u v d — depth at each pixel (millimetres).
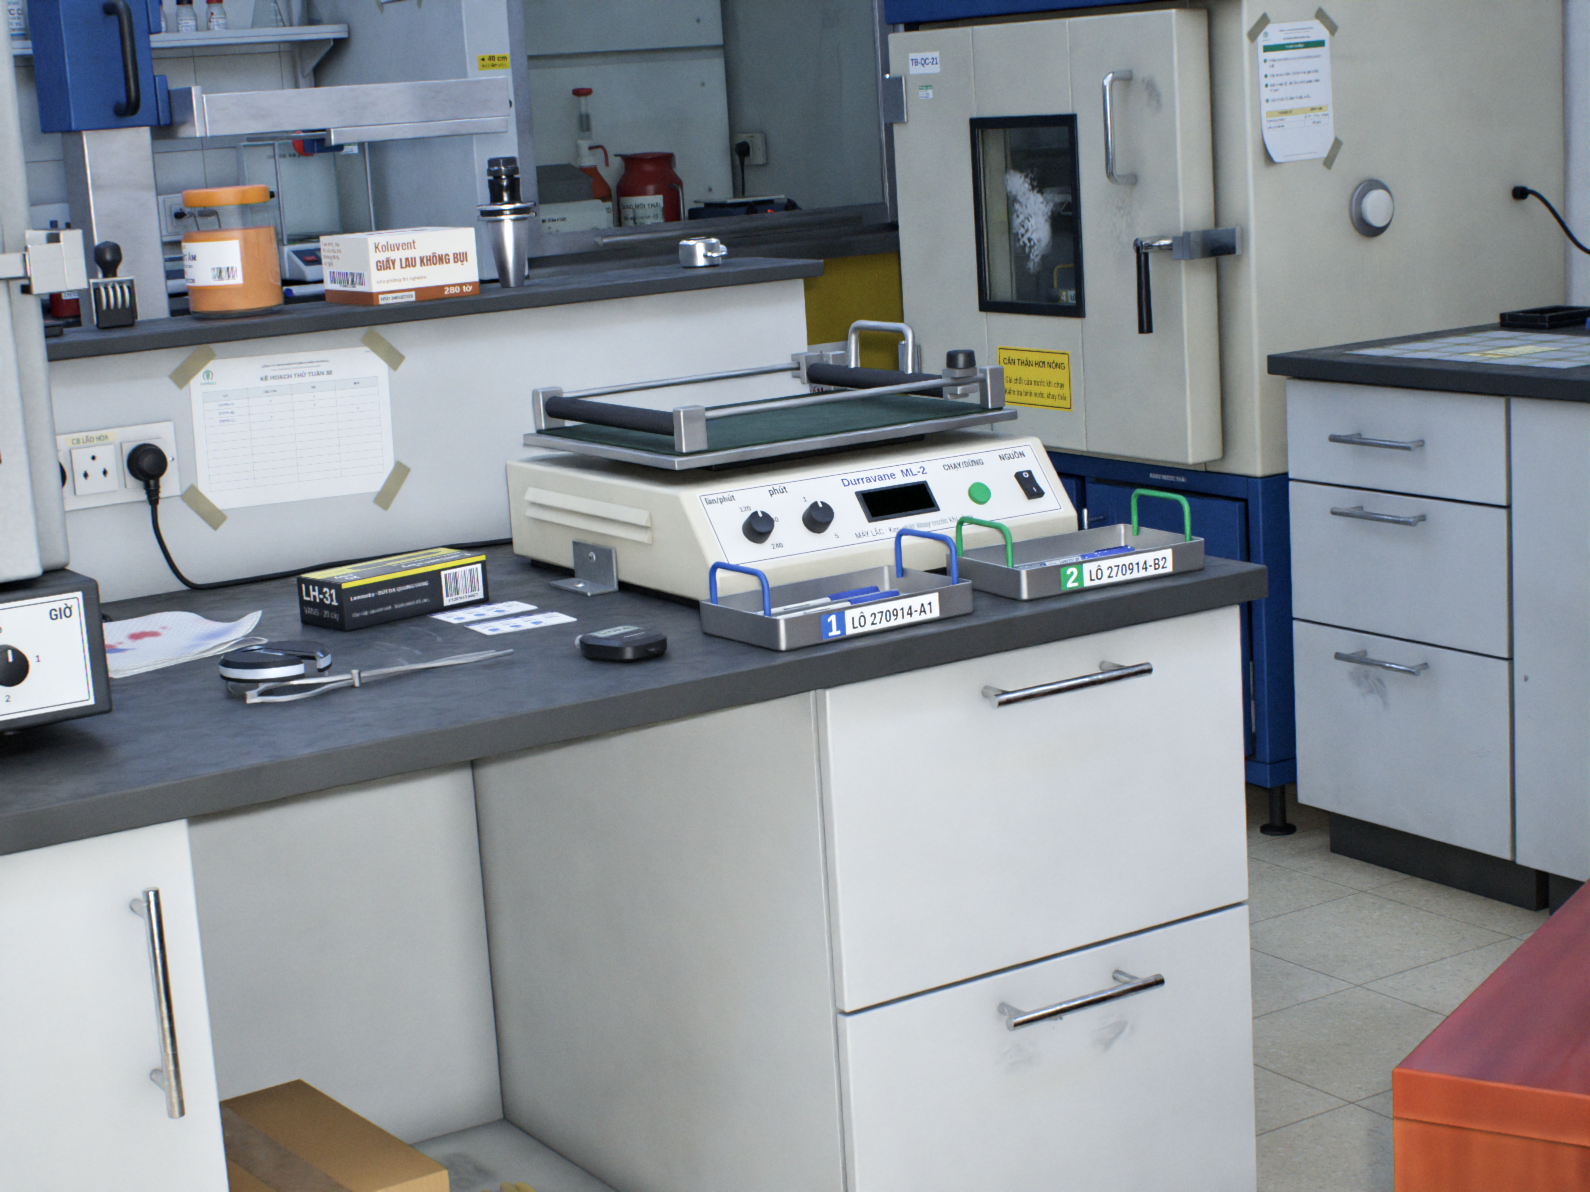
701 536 2351
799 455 2518
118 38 2933
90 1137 1913
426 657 2249
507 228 2815
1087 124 4283
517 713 2027
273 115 2964
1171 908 2439
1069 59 4299
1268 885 4119
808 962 2292
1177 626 2400
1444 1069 1305
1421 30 4253
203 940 2683
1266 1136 3165
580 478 2521
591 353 2862
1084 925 2386
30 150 5669
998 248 4591
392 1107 2821
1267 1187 3022
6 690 1960
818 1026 2295
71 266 1920
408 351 2749
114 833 1894
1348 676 4081
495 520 2827
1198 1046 2479
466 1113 2870
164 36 5562
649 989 2555
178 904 1927
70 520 2582
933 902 2292
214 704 2120
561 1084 2758
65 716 1987
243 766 1914
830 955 2266
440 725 1999
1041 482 2541
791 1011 2330
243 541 2680
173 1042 1892
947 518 2472
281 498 2695
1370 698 4048
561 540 2575
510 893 2791
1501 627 3798
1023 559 2463
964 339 4657
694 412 2393
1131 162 4206
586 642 2195
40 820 1838
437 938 2824
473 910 2843
